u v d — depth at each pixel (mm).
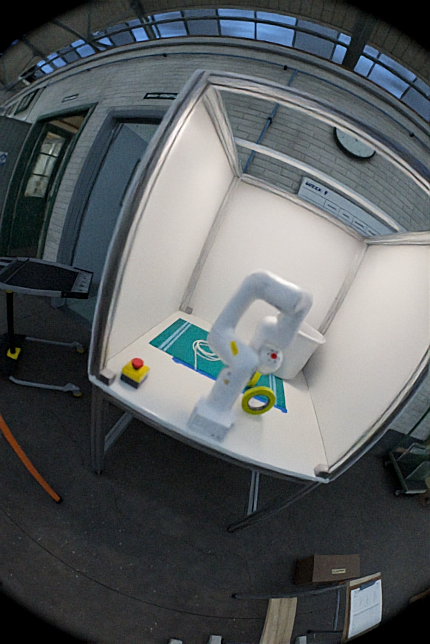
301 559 646
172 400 663
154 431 1319
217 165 766
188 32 1100
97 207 1858
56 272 1145
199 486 1063
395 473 1540
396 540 659
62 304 2068
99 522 619
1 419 447
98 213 1924
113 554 492
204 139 544
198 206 833
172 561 569
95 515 643
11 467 568
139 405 584
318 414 876
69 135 1983
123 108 1211
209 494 1031
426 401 1466
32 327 1541
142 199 407
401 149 245
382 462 1704
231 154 753
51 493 569
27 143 1420
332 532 866
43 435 863
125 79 1069
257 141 1154
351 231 1011
